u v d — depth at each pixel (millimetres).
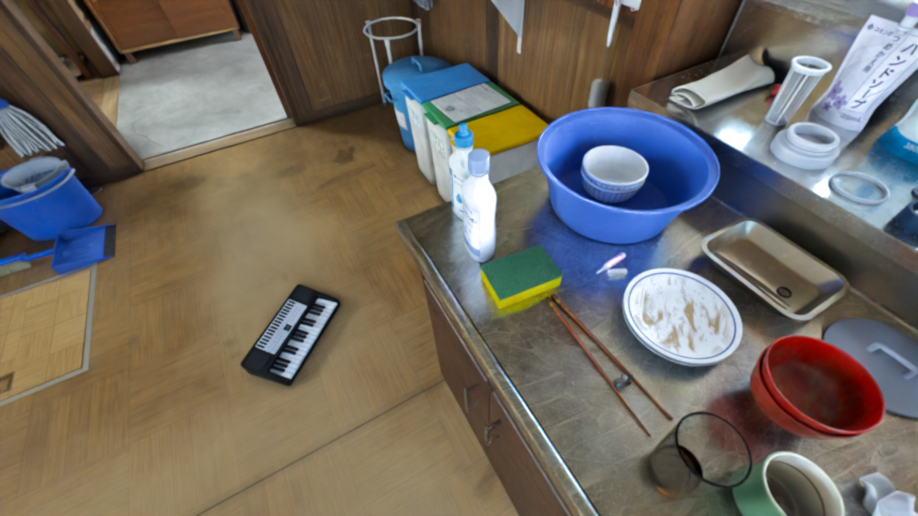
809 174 662
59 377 1491
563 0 1349
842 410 477
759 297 619
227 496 1217
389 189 2146
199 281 1771
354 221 1992
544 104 1670
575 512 466
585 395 543
